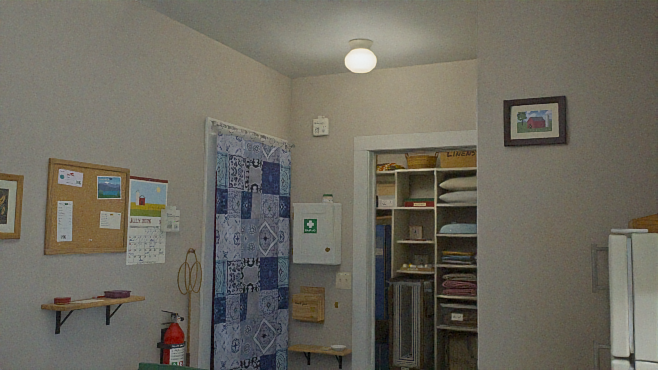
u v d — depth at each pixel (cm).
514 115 260.9
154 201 309.5
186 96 335.2
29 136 243.2
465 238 589.6
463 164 562.0
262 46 371.9
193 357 336.1
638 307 181.6
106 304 260.1
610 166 244.8
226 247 356.5
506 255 258.9
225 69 370.4
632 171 241.3
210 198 350.2
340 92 430.6
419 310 534.9
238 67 383.6
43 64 250.0
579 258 246.9
